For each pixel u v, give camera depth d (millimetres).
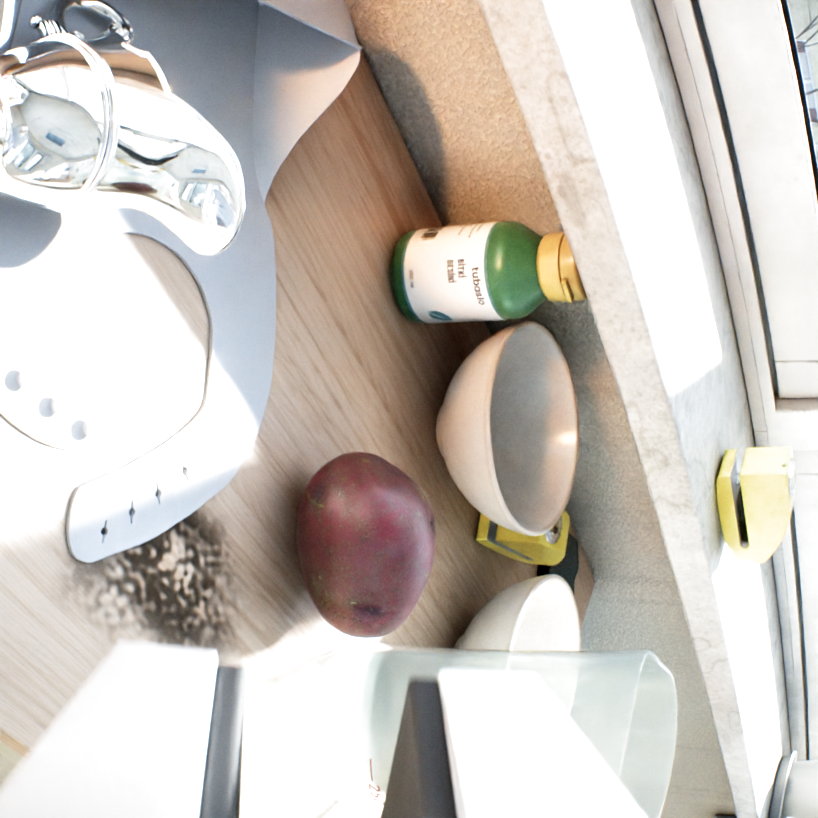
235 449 422
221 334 414
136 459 370
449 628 604
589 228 436
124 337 366
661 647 919
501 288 507
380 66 525
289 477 460
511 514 587
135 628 368
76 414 342
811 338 663
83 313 347
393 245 544
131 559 367
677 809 1292
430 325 582
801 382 699
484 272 507
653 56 497
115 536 358
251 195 430
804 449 737
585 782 51
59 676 331
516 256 504
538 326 577
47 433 329
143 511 372
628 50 454
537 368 615
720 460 627
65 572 337
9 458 316
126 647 58
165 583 384
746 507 611
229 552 421
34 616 323
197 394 403
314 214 477
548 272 499
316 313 479
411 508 428
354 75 507
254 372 434
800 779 1035
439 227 542
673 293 514
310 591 445
